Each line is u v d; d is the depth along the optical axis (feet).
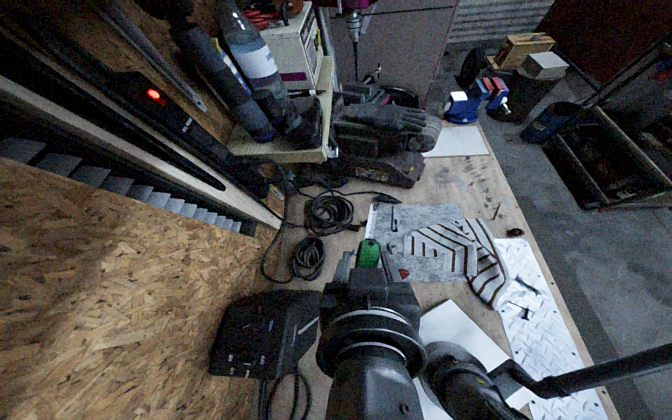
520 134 6.193
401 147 1.736
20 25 0.541
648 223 4.613
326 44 1.891
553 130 5.464
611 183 4.368
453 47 9.017
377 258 0.870
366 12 2.084
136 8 0.825
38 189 0.539
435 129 1.681
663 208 4.762
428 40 2.334
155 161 0.818
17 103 0.516
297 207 2.313
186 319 0.954
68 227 0.590
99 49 0.703
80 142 0.645
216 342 1.132
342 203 2.181
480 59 6.615
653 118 3.834
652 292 3.941
